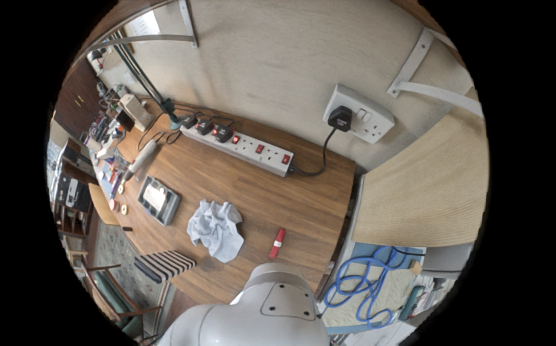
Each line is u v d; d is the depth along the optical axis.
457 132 0.063
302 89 0.284
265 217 0.348
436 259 0.059
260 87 0.329
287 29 0.167
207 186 0.379
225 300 0.244
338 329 0.175
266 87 0.321
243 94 0.376
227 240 0.319
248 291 0.087
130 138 0.460
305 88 0.278
